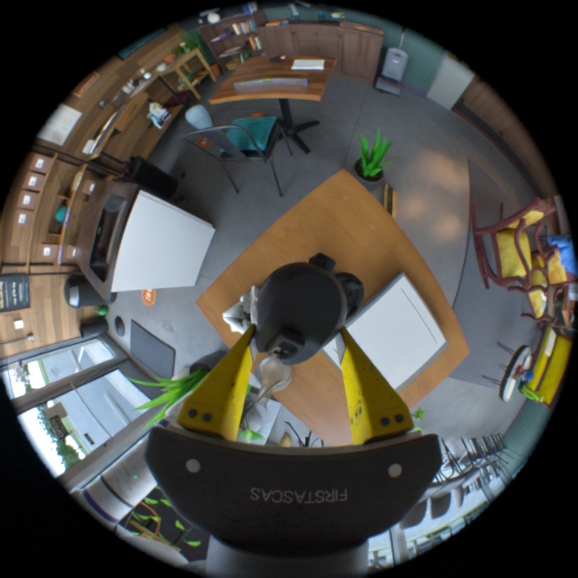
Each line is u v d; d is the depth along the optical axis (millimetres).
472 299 1115
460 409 1180
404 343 397
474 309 1115
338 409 476
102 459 479
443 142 994
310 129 1248
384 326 408
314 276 101
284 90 562
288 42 613
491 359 1072
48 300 869
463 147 928
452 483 518
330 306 102
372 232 426
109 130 634
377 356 412
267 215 1381
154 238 873
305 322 103
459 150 956
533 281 589
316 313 103
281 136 1237
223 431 61
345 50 589
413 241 1208
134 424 1043
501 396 681
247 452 50
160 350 1669
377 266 431
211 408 68
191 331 1577
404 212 1198
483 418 1086
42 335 766
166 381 851
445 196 1096
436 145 1026
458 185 1042
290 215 456
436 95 751
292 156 1303
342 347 114
